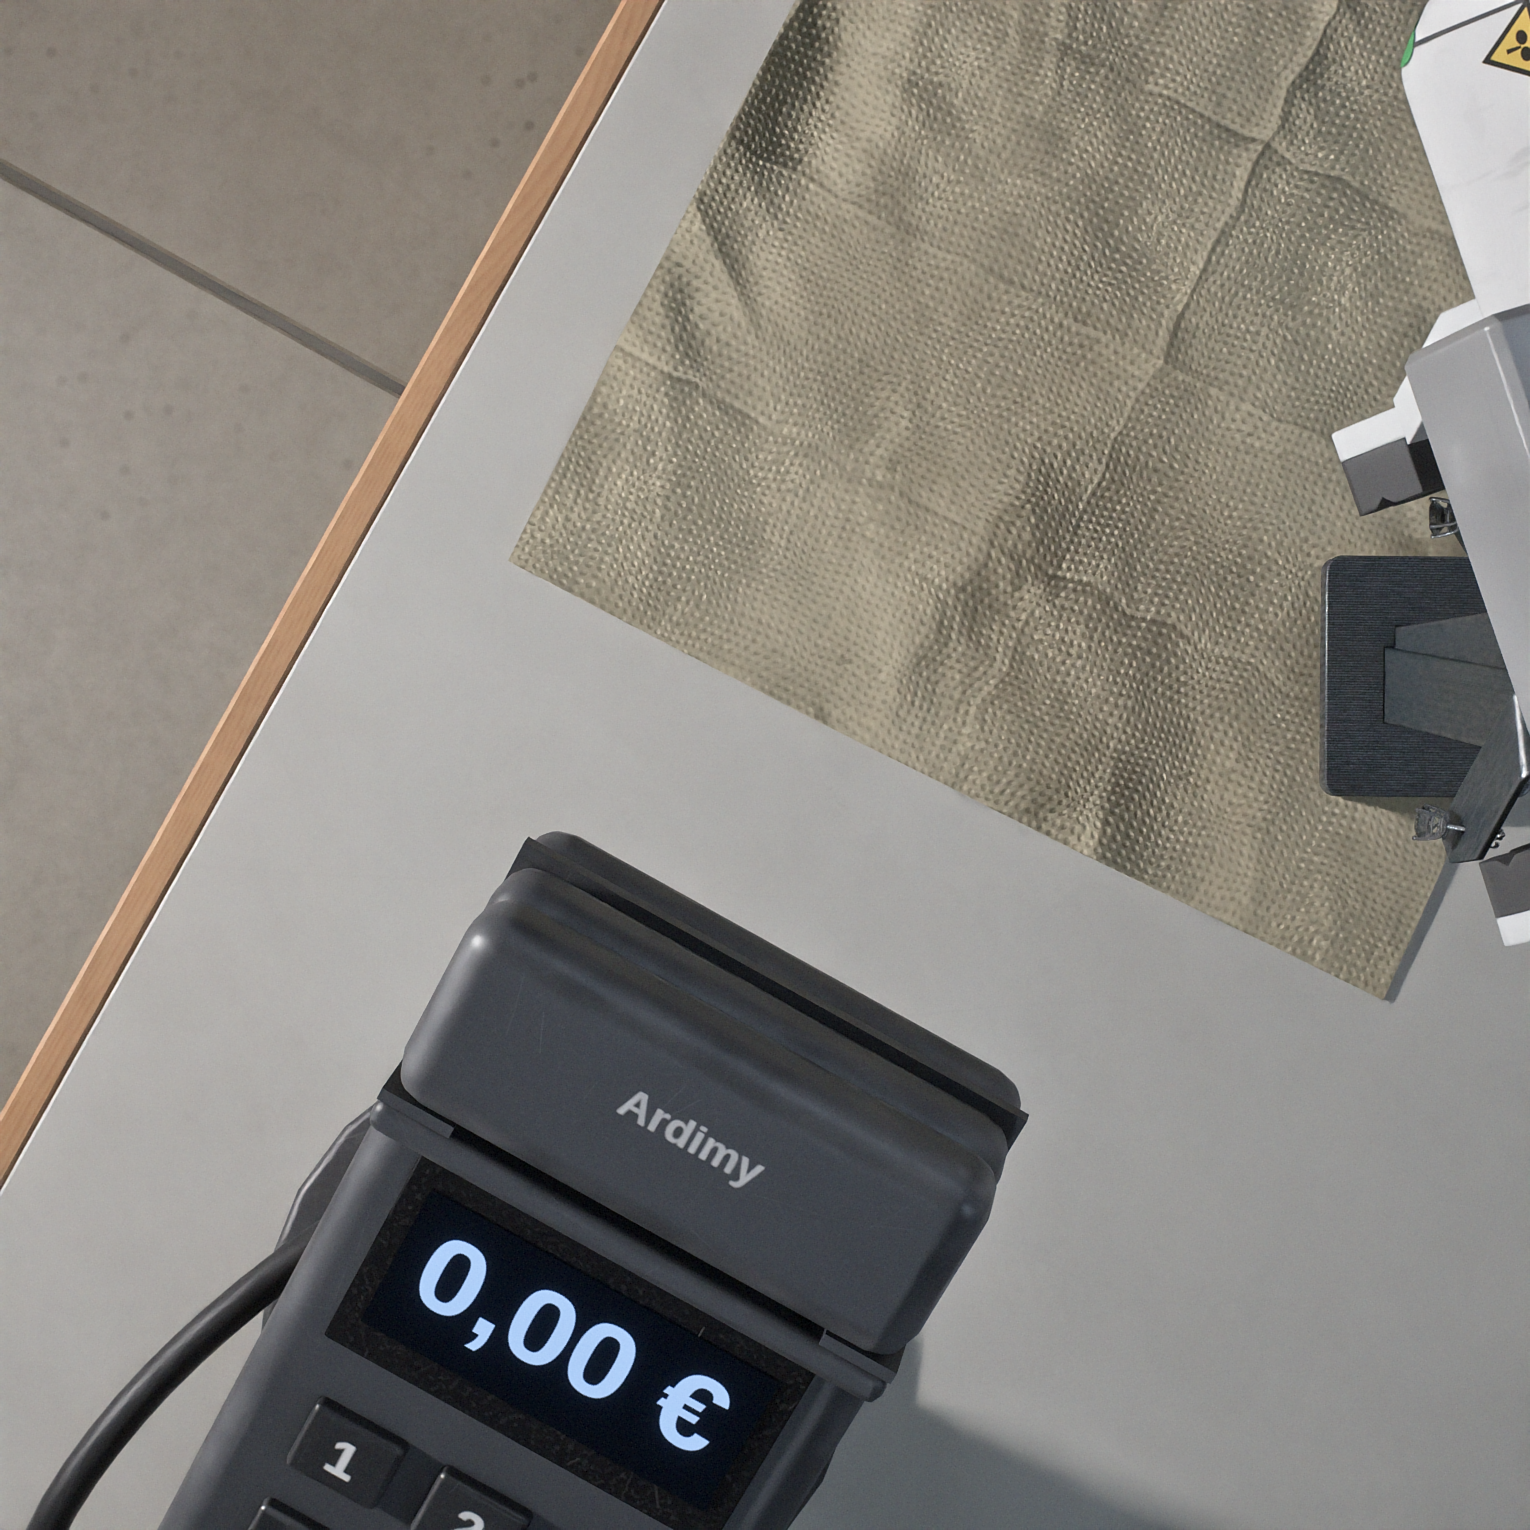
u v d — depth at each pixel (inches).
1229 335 26.39
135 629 55.54
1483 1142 26.37
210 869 26.38
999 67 26.40
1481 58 21.43
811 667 26.37
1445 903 26.39
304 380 55.59
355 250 55.62
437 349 26.44
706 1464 21.76
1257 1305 26.35
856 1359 20.91
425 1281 21.71
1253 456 26.39
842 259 26.40
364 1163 21.64
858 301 26.40
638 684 26.40
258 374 55.59
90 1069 26.35
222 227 55.62
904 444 26.31
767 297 26.39
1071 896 26.38
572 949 20.52
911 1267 20.52
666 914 21.47
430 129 55.65
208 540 55.56
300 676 26.40
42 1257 26.34
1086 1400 26.34
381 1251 21.72
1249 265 26.40
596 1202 21.11
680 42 26.46
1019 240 26.41
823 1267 20.62
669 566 26.38
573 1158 20.69
